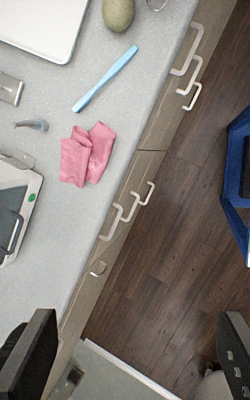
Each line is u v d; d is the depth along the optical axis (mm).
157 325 1560
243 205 1191
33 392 82
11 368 75
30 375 80
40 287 644
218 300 1429
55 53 534
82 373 1769
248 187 1068
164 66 482
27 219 599
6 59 573
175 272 1476
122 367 1676
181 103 989
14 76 574
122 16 444
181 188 1393
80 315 1151
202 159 1340
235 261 1371
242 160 1145
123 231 1171
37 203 608
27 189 544
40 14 531
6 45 568
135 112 510
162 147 1069
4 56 574
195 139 1335
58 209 594
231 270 1384
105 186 552
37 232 621
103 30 503
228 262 1382
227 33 1221
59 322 656
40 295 648
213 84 1271
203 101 1296
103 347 1698
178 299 1496
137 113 509
